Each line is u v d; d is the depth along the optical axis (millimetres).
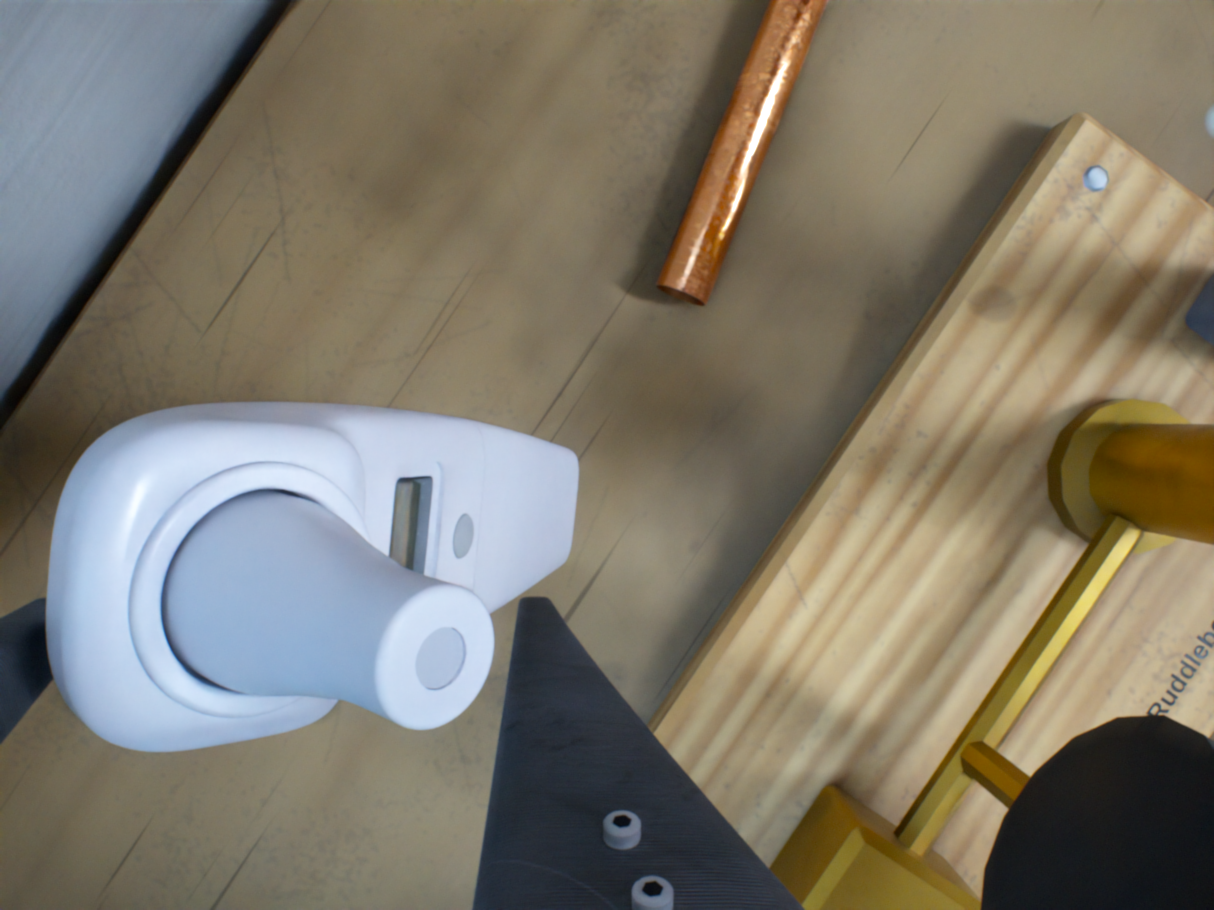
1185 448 233
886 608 279
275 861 289
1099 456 267
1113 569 259
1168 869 176
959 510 279
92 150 257
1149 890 177
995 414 278
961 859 283
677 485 292
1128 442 258
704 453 292
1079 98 294
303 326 283
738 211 276
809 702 278
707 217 273
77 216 270
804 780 279
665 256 288
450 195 284
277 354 283
